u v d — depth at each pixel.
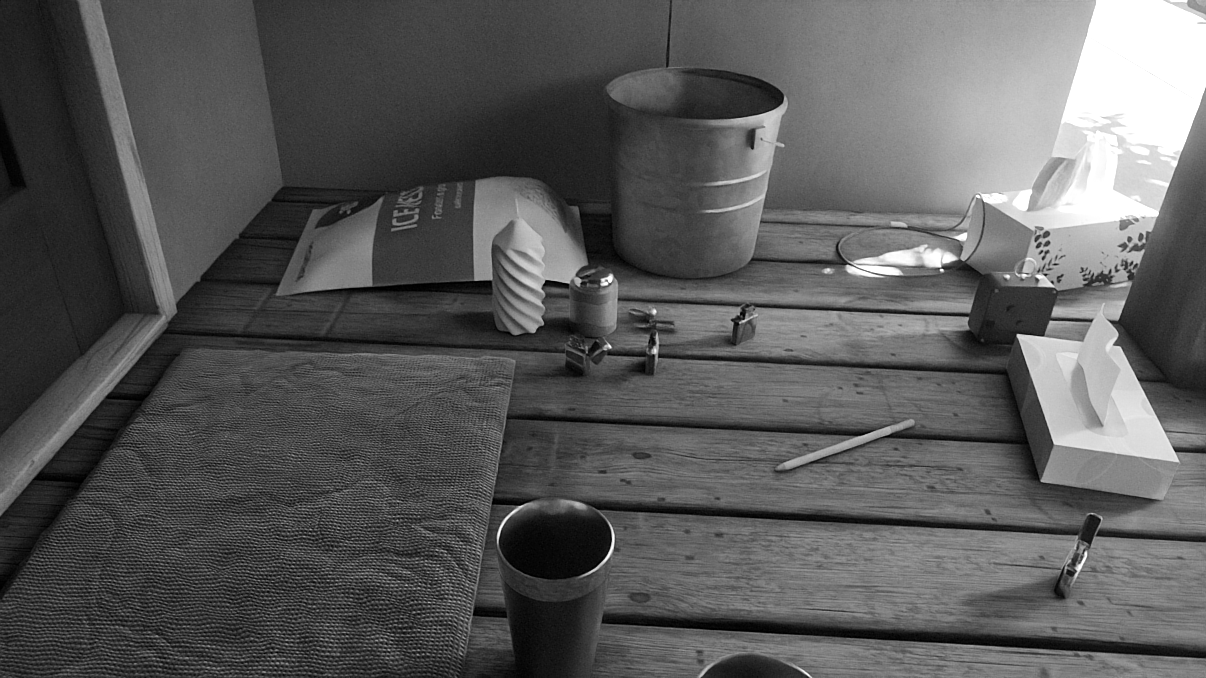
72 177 1.067
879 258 1.441
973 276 1.396
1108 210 1.356
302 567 0.835
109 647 0.752
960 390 1.131
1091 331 1.079
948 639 0.808
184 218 1.277
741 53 1.475
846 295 1.334
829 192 1.591
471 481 0.939
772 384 1.132
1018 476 0.992
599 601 0.689
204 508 0.898
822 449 1.024
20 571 0.821
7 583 0.812
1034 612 0.829
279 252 1.406
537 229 1.331
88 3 1.013
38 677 0.727
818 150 1.552
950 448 1.031
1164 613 0.832
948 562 0.880
